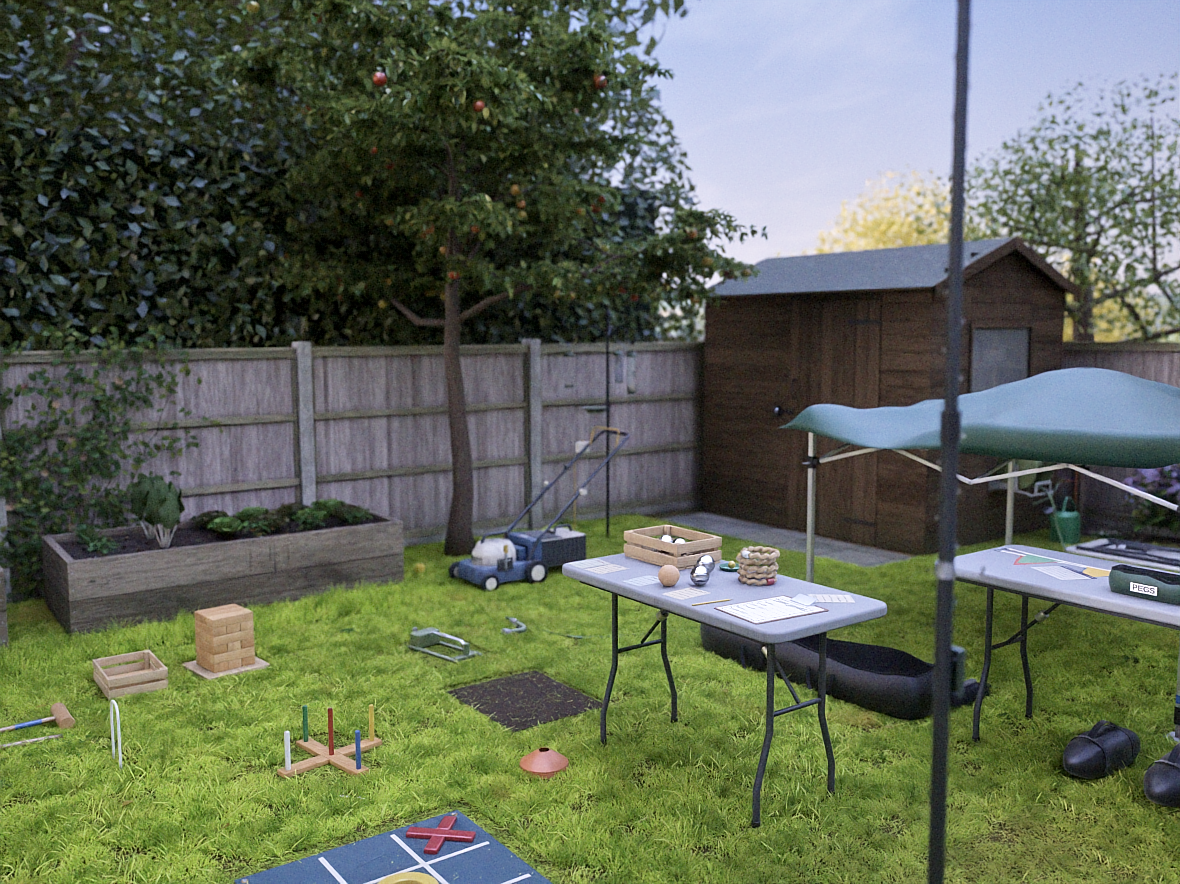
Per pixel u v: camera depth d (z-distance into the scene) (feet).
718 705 14.948
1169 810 11.716
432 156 22.915
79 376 21.003
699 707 14.765
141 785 12.335
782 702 15.108
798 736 13.885
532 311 29.203
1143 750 13.322
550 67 22.870
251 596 20.188
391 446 25.557
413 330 28.457
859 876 10.283
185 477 22.664
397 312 27.062
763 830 11.249
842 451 26.482
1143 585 11.659
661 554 13.388
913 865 10.520
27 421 20.749
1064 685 15.614
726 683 15.954
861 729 14.098
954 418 6.346
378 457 25.376
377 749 13.506
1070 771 12.508
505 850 10.859
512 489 27.777
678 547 13.136
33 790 12.303
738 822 11.403
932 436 16.400
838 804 11.831
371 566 21.660
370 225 26.348
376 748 13.557
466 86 17.987
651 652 17.259
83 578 18.354
